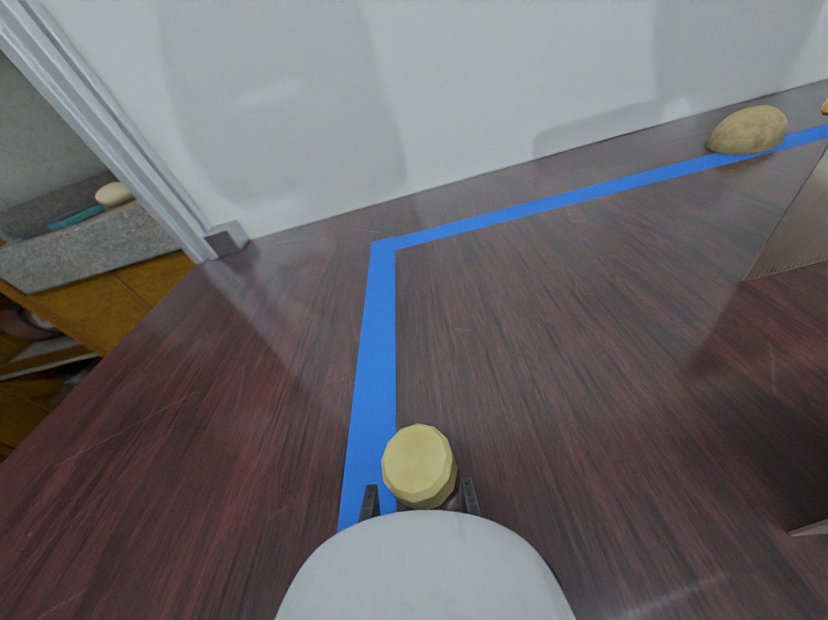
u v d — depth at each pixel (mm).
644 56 327
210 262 420
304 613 59
